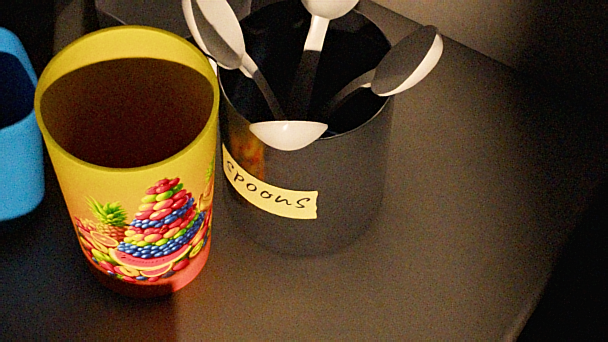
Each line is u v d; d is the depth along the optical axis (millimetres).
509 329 712
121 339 705
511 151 772
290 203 688
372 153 677
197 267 718
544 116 785
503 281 727
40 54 802
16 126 653
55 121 658
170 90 681
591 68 765
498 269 731
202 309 715
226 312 714
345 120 762
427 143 773
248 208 711
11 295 717
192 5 653
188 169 629
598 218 899
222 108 669
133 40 658
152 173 614
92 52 657
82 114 682
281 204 691
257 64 720
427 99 790
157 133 711
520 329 729
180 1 801
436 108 787
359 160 672
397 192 756
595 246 923
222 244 736
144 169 610
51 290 719
